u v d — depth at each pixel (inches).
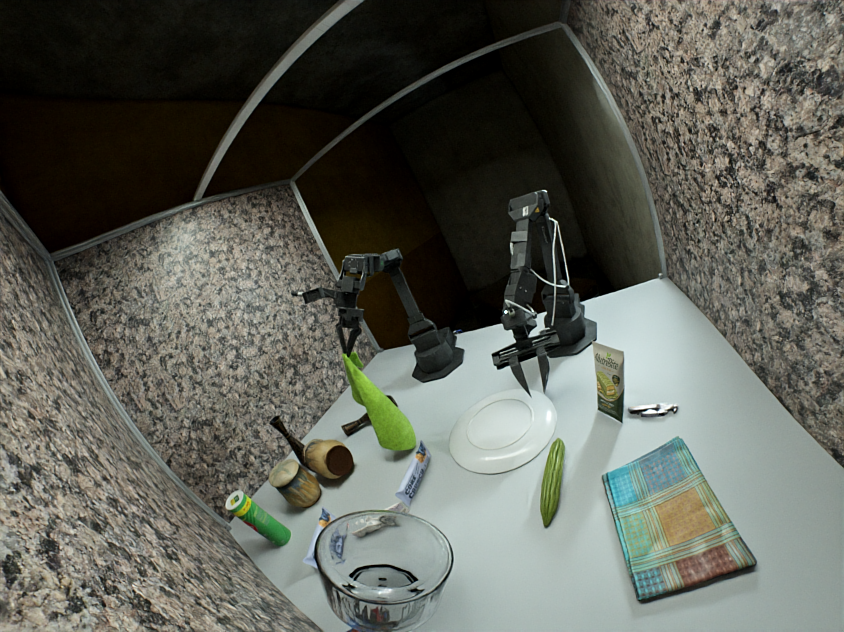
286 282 41.01
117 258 17.18
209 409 24.80
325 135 87.92
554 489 13.26
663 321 21.64
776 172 4.66
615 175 43.82
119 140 23.46
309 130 80.34
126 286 18.14
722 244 11.87
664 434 12.08
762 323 8.12
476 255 157.53
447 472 20.71
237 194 34.85
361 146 108.72
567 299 27.39
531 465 17.40
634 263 52.96
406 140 140.79
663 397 14.72
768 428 5.91
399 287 38.01
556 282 28.08
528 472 16.92
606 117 32.64
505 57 78.53
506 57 76.95
